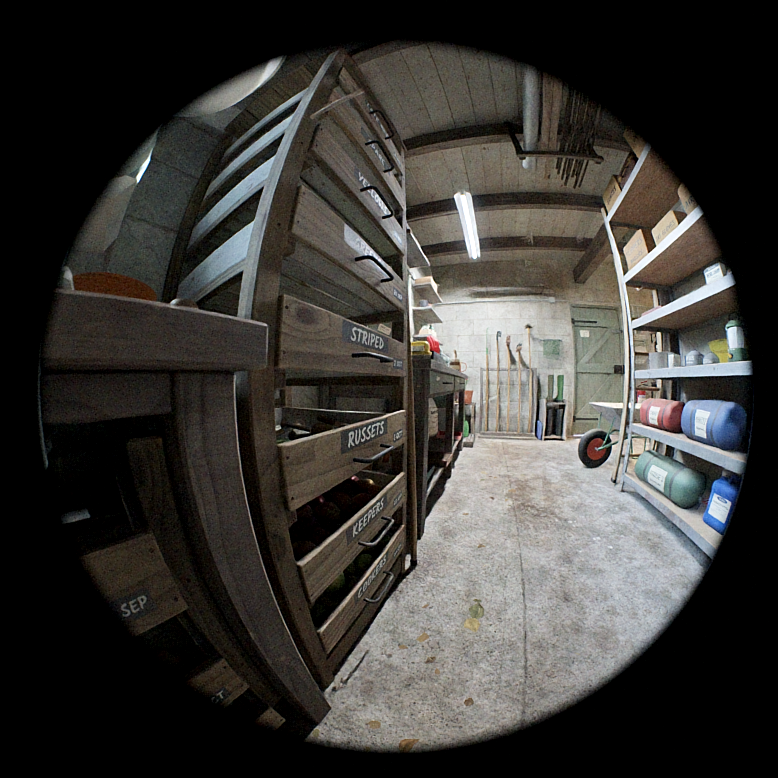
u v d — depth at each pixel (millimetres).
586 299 2677
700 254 446
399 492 679
